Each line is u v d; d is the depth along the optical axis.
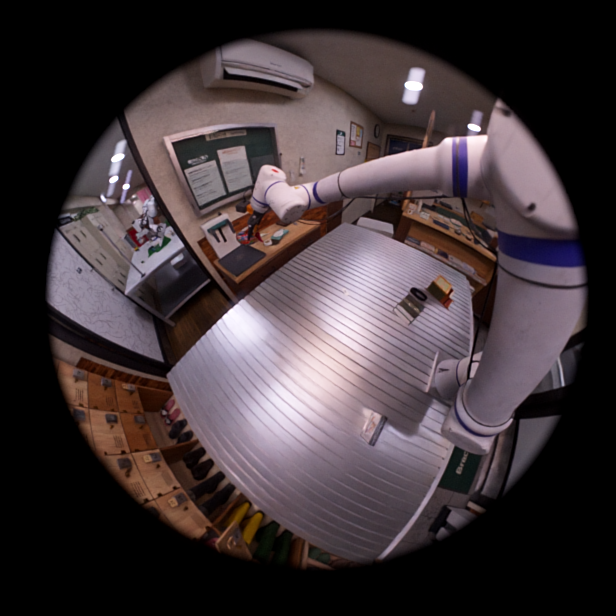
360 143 1.533
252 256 0.915
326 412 0.446
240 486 0.251
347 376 0.527
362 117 1.189
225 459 0.310
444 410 0.391
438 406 0.407
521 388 0.075
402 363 0.541
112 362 0.419
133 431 0.293
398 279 0.845
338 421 0.424
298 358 0.588
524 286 0.065
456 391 0.359
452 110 0.497
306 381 0.519
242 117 0.480
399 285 0.814
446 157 0.119
